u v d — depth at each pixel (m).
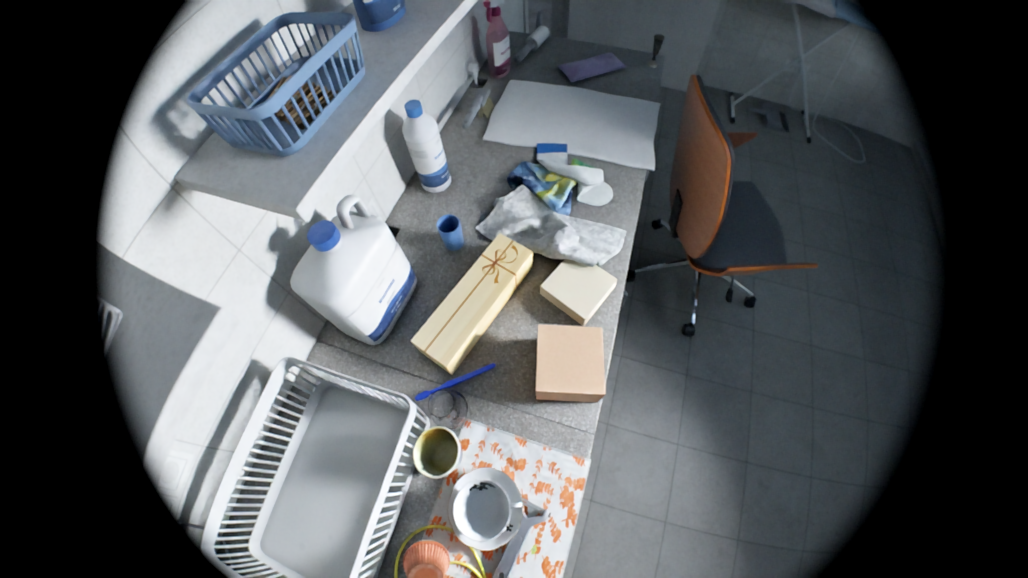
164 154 0.398
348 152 0.438
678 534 1.305
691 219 1.274
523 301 0.825
